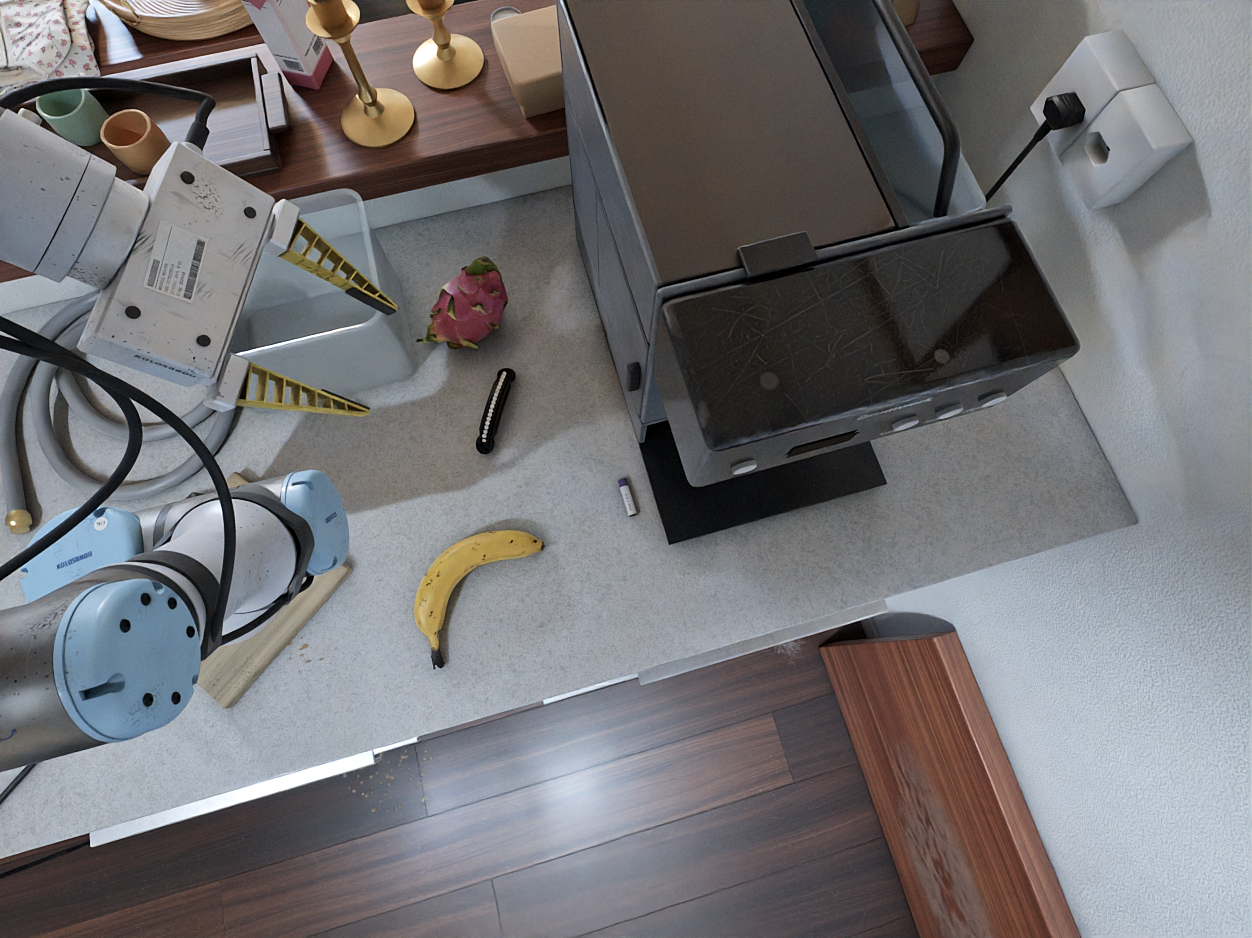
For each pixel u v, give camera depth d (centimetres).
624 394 74.0
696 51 47.8
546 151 75.8
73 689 27.3
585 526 71.8
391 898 139.8
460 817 144.4
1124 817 87.1
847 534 71.8
